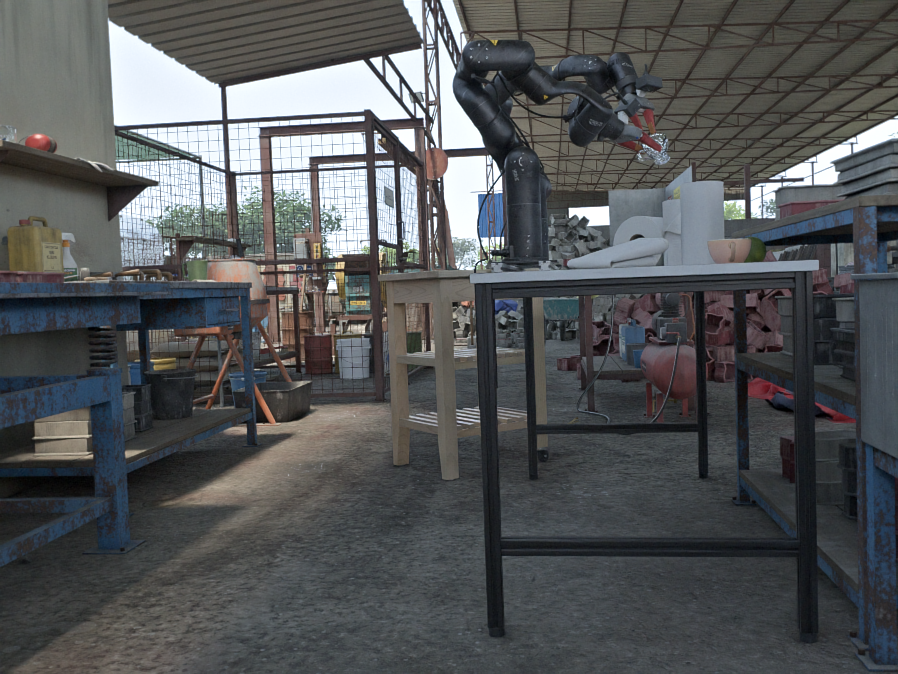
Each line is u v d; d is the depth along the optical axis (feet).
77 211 13.684
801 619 6.098
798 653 5.937
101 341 8.878
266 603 7.287
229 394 21.251
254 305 18.072
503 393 21.248
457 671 5.853
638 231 8.846
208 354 21.433
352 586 7.631
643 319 23.792
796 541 6.075
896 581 6.125
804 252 32.289
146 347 15.151
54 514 10.656
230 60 27.194
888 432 5.258
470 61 7.621
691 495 10.430
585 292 6.178
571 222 47.734
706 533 8.838
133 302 9.485
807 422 6.045
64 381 9.032
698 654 5.980
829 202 8.553
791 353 9.199
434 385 23.620
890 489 5.616
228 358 19.634
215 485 11.974
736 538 6.199
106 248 14.546
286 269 72.472
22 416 7.421
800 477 6.046
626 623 6.572
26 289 6.995
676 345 14.737
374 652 6.212
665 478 11.386
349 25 25.749
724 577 7.510
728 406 17.664
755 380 19.779
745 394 9.870
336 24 25.463
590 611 6.841
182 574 8.140
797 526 6.137
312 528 9.580
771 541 6.098
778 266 5.959
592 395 17.463
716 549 6.175
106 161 14.638
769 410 16.925
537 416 12.555
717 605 6.868
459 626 6.634
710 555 6.157
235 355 17.373
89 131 14.121
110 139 14.796
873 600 5.691
